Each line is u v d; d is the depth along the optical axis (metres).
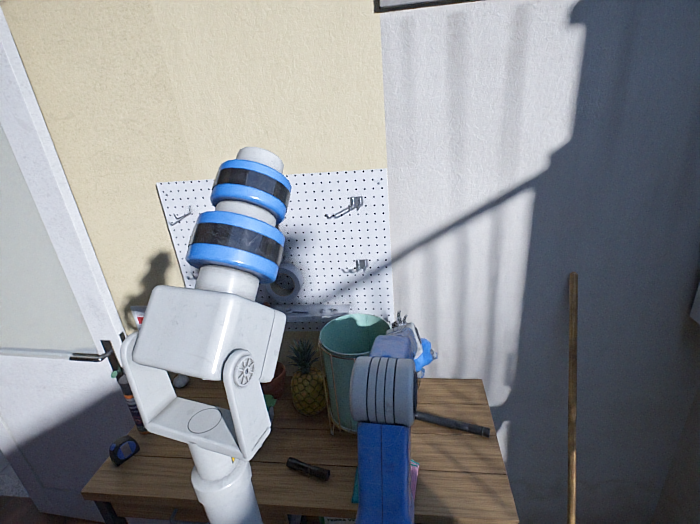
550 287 1.206
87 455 1.676
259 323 0.363
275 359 0.394
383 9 0.959
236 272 0.369
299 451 1.147
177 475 1.106
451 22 0.953
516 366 1.340
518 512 1.637
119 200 1.263
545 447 1.473
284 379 1.364
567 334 1.265
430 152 1.084
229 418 0.375
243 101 1.089
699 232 1.085
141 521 1.799
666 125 0.988
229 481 0.382
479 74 0.992
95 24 1.054
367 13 0.967
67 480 1.793
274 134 1.116
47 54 1.101
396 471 0.558
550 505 1.597
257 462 1.124
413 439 1.153
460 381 1.364
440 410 1.248
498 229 1.150
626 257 1.138
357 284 1.258
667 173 1.033
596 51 0.942
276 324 0.391
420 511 0.954
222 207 0.385
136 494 1.061
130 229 1.302
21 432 1.701
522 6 0.923
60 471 1.772
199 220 0.377
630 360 1.276
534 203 1.107
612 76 0.959
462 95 1.016
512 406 1.412
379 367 0.564
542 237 1.144
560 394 1.365
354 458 1.110
